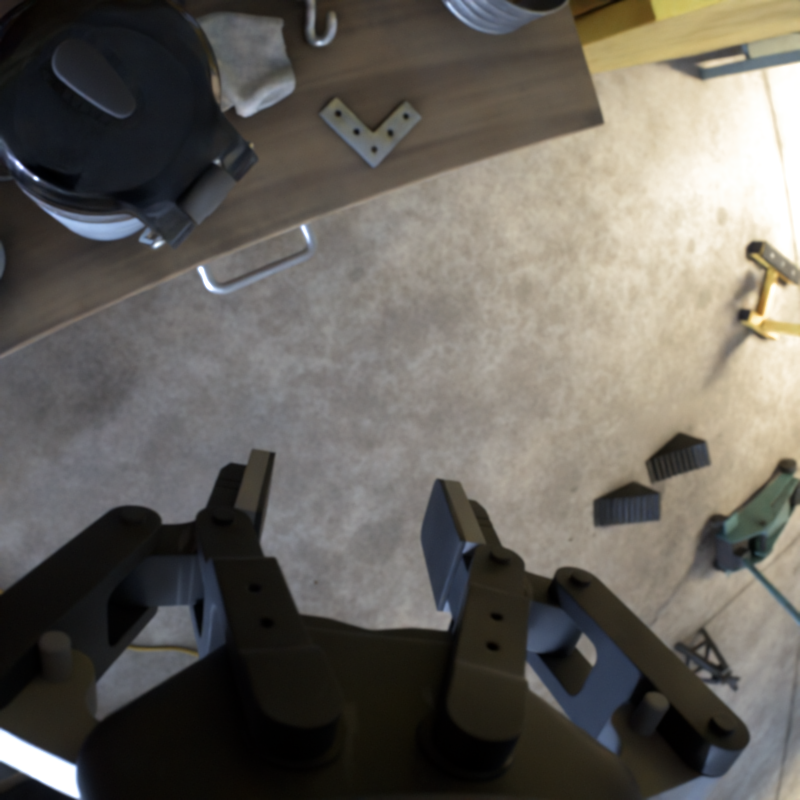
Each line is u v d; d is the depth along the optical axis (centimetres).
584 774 8.1
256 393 135.0
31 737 7.2
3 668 7.4
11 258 36.3
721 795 316.2
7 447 113.7
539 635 13.4
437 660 10.2
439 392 155.4
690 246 184.1
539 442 173.6
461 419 160.1
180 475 131.6
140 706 7.7
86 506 123.7
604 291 171.8
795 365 228.0
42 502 119.2
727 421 213.0
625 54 95.5
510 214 152.5
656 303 182.4
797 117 198.4
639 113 163.6
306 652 8.6
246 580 10.2
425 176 47.9
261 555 11.9
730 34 95.7
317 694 7.8
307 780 7.2
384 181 46.5
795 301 218.8
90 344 117.1
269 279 130.4
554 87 51.0
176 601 12.4
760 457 229.8
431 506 17.7
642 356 184.5
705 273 190.0
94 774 6.6
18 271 36.7
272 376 135.8
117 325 118.7
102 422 121.6
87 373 118.1
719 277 193.7
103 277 39.4
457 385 157.2
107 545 10.9
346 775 7.5
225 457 135.2
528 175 152.1
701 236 185.6
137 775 6.6
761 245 194.2
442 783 7.6
